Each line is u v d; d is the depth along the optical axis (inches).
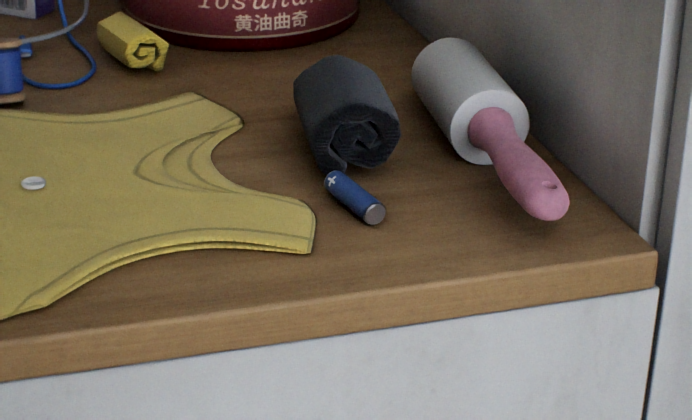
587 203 34.80
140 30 41.52
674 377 34.79
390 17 46.90
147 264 31.60
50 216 33.21
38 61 42.73
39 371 29.11
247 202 33.96
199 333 29.87
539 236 33.19
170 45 44.13
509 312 32.37
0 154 36.27
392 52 43.94
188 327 29.72
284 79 41.72
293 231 32.81
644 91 32.45
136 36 41.28
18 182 34.86
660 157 32.77
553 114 37.18
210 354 30.47
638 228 33.53
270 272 31.40
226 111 39.20
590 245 32.84
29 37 44.62
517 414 33.75
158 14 43.84
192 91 40.75
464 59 37.69
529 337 32.85
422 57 38.93
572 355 33.48
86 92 40.56
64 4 47.57
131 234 32.43
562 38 36.12
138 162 35.92
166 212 33.47
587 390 34.10
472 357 32.60
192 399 30.81
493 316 32.28
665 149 32.71
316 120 34.98
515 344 32.82
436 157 37.02
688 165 32.12
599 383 34.12
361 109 34.69
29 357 28.90
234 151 37.10
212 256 31.99
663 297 33.63
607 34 33.80
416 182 35.65
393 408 32.55
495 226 33.60
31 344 28.78
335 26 44.75
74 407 30.01
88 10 47.04
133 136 37.36
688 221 32.81
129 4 45.03
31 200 33.99
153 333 29.53
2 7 46.45
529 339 32.88
